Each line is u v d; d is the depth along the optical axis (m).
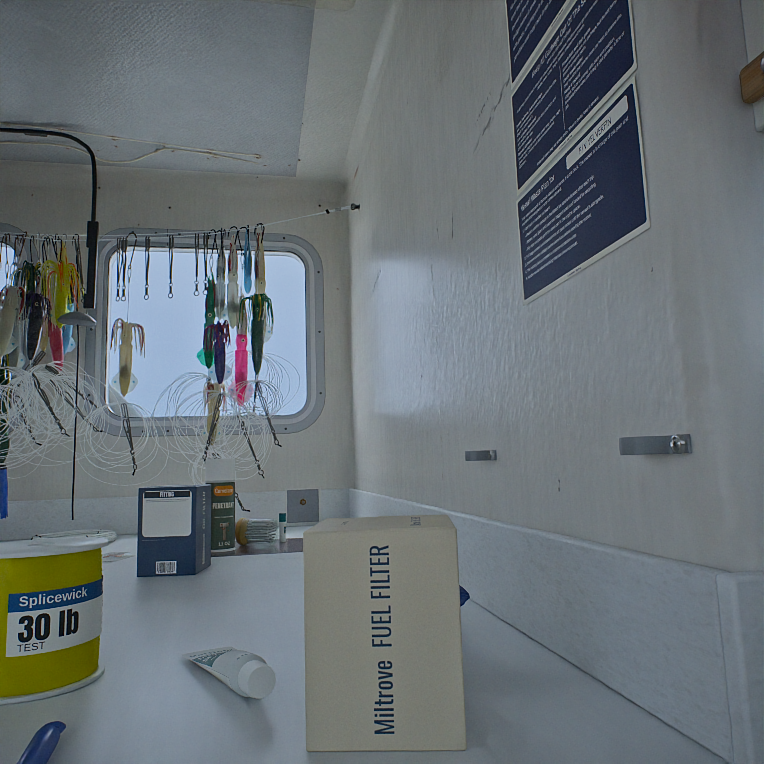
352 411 1.924
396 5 1.226
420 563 0.394
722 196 0.404
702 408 0.398
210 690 0.497
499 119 0.725
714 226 0.403
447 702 0.382
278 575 1.019
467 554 0.800
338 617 0.392
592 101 0.519
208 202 1.958
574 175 0.550
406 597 0.392
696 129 0.414
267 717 0.439
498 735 0.399
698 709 0.376
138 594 0.896
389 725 0.382
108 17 1.234
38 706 0.473
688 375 0.407
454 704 0.382
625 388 0.476
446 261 0.936
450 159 0.914
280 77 1.440
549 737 0.394
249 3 1.209
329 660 0.389
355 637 0.390
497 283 0.734
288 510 1.855
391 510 1.273
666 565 0.406
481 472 0.791
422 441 1.082
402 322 1.232
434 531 0.396
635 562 0.439
